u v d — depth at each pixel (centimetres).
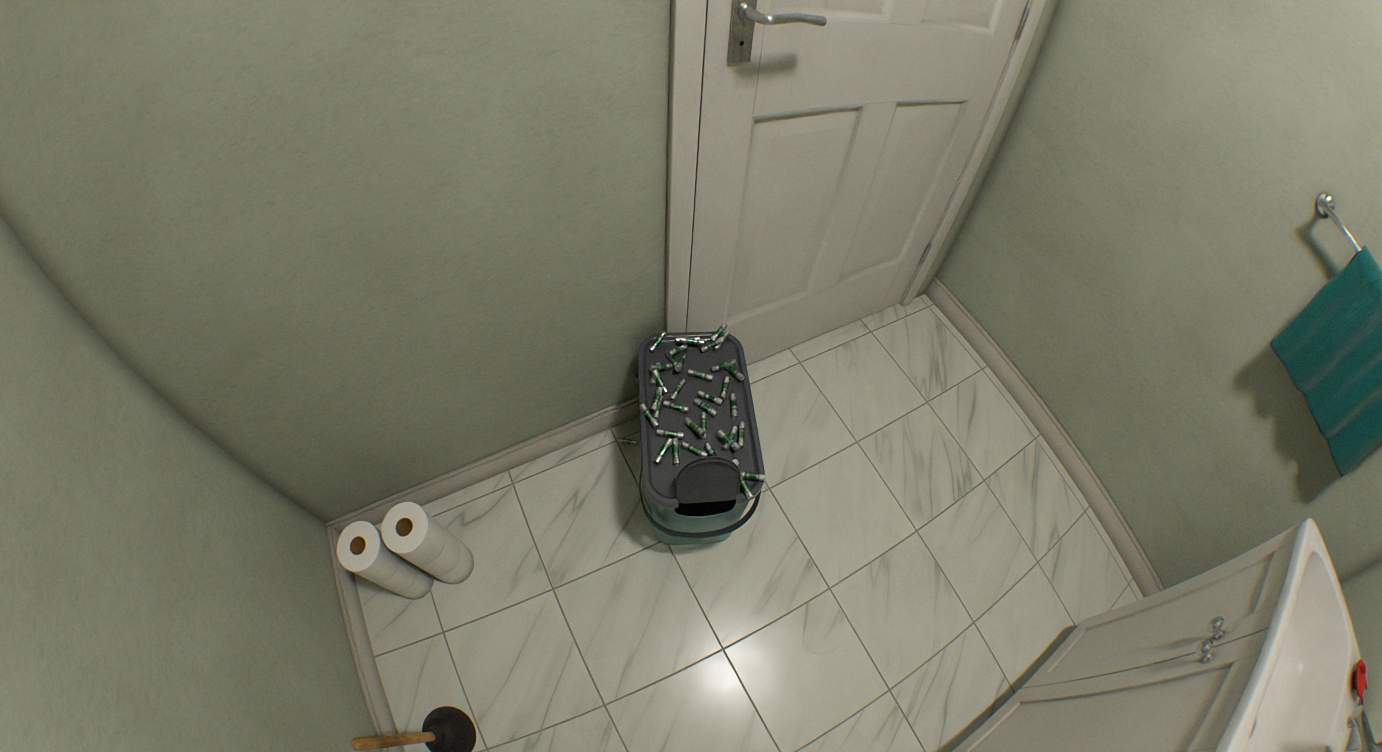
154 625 39.3
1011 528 123.4
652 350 109.5
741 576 117.8
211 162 40.9
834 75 77.7
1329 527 43.8
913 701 99.6
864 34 71.9
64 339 34.4
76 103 21.8
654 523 102.9
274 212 51.6
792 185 97.9
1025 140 108.1
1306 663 29.7
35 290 28.2
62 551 26.9
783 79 74.7
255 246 53.2
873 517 126.1
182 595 48.2
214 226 47.0
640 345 110.4
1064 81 87.7
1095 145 88.6
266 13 32.4
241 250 52.1
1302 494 52.8
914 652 106.3
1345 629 23.1
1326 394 41.6
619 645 108.1
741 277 116.1
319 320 68.7
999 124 108.3
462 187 65.5
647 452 96.8
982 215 134.6
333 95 45.1
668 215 88.3
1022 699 83.7
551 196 74.6
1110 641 75.6
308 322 67.7
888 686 102.1
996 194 126.1
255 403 72.2
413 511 93.7
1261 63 36.2
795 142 88.4
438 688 99.2
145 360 51.6
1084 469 125.5
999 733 77.7
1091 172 93.3
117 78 24.5
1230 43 41.0
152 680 34.1
